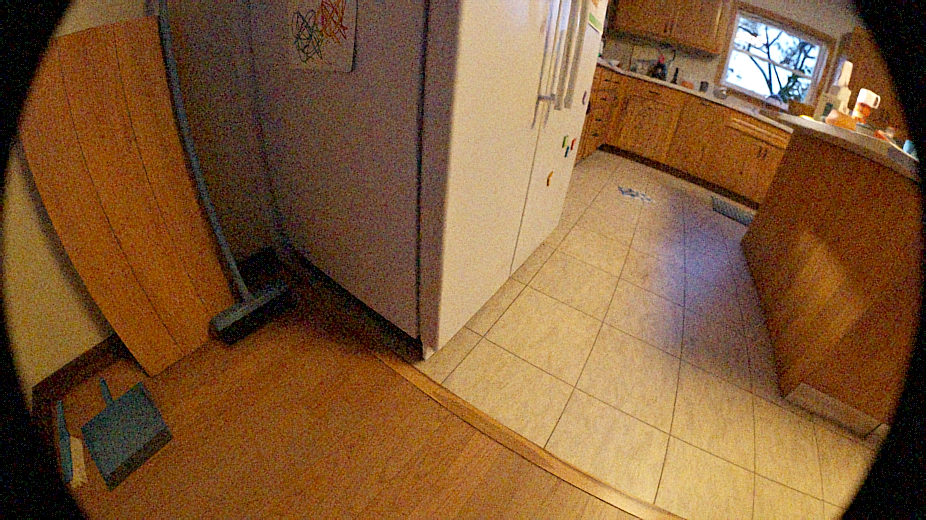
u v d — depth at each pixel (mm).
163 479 451
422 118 513
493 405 787
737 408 750
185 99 653
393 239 685
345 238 816
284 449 609
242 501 480
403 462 636
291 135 772
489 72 487
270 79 727
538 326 1042
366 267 813
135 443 487
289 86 684
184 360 737
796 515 420
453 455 663
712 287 1301
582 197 2013
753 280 1385
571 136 1063
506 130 625
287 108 730
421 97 488
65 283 486
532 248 1184
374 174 628
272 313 914
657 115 2623
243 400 688
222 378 725
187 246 703
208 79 685
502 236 851
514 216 869
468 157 545
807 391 685
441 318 727
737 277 1395
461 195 579
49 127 318
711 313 1141
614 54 3039
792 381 736
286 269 1149
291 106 714
